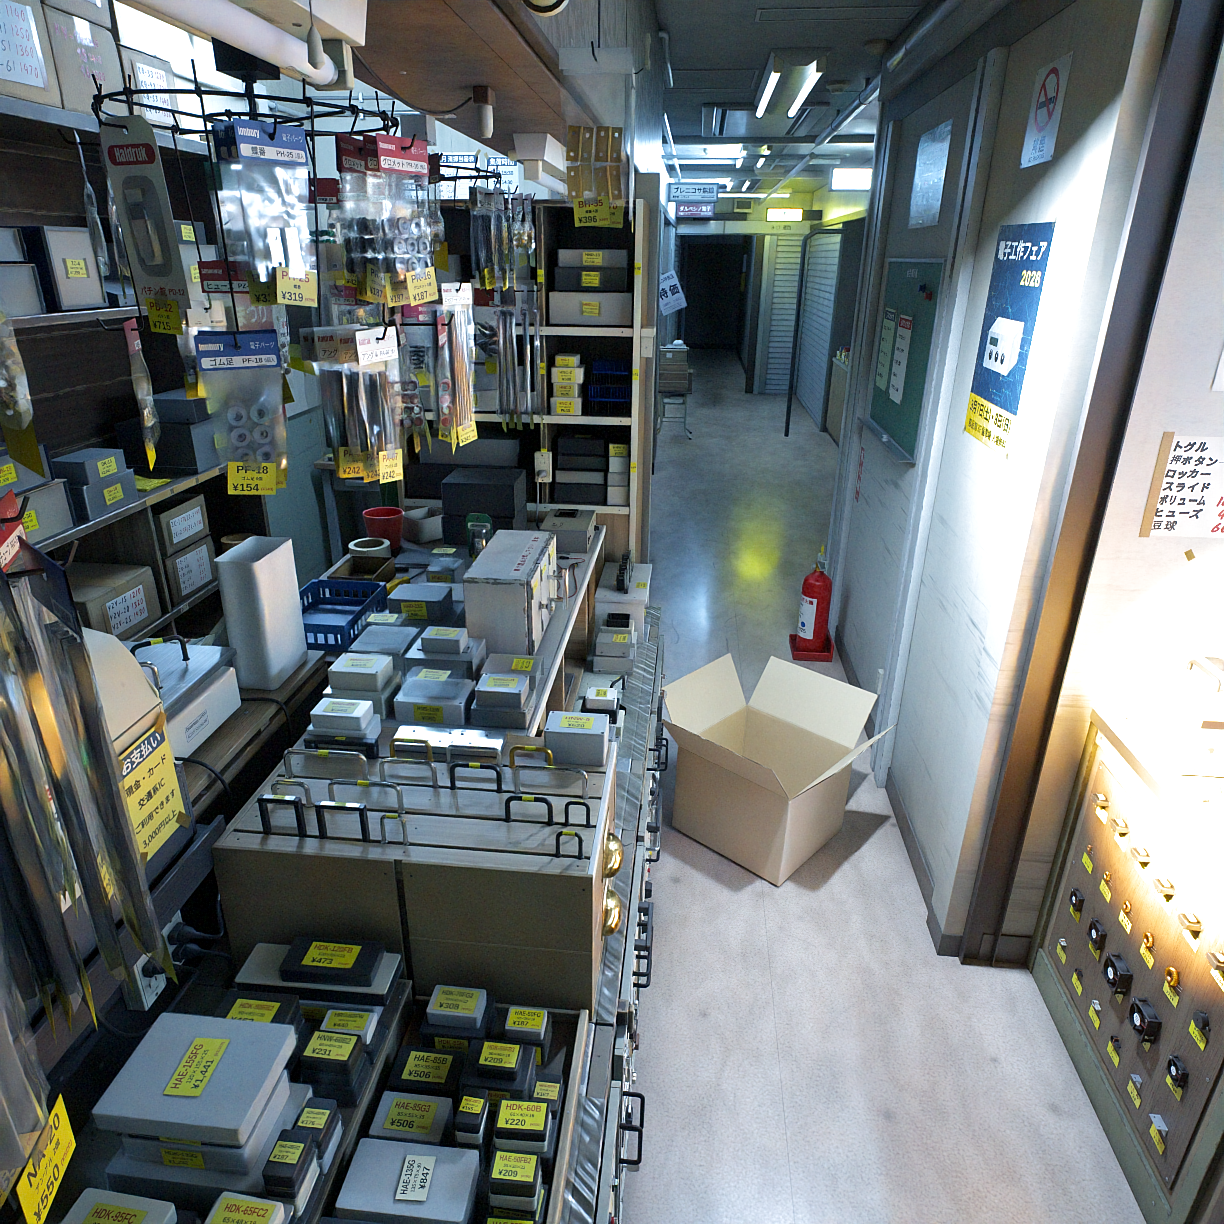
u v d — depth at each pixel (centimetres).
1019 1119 182.1
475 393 239.5
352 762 129.7
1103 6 160.8
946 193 258.8
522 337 256.4
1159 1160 160.1
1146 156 148.5
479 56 100.8
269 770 143.0
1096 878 189.0
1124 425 166.7
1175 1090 156.1
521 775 126.9
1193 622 182.8
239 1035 90.7
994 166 217.1
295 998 101.5
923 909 240.7
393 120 91.2
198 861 108.1
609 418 235.7
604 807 119.7
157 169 78.8
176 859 107.9
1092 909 190.1
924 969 220.4
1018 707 192.5
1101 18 161.4
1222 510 173.0
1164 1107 159.4
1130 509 175.0
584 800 121.2
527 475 247.2
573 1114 100.2
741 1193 167.2
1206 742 163.2
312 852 110.0
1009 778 201.8
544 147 164.1
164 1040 90.0
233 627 143.0
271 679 146.2
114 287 212.7
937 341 248.5
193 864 107.0
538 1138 93.7
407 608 164.7
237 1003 100.7
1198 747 163.8
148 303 85.9
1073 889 197.0
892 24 297.4
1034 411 179.1
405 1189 87.7
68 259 191.0
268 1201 81.0
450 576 194.0
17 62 172.5
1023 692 190.3
